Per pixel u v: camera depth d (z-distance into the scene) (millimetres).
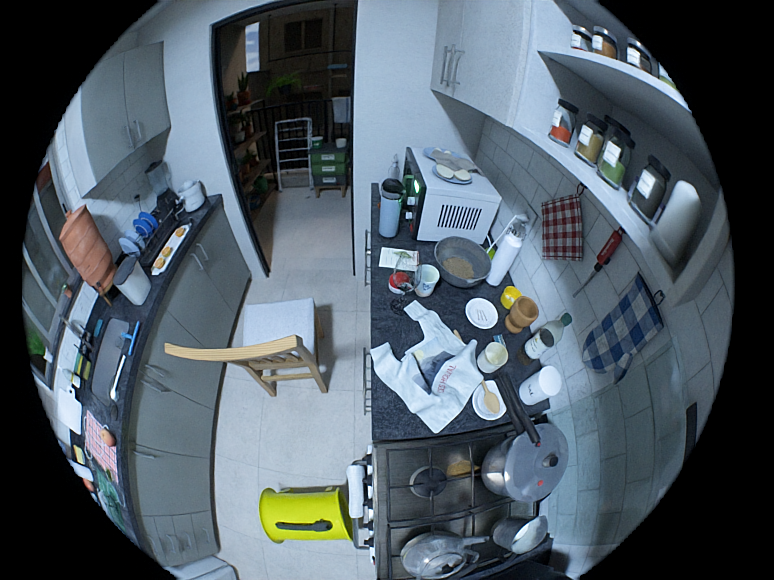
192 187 1056
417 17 550
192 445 812
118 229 767
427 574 194
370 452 653
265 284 1954
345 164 2490
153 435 540
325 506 720
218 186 1242
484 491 449
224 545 508
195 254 1107
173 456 615
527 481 314
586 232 477
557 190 582
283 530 571
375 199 1213
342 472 1100
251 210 2460
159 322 786
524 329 761
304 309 1281
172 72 512
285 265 2101
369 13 538
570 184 513
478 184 868
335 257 2187
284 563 546
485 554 276
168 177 1085
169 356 831
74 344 335
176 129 840
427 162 961
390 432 551
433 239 999
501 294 859
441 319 782
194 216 1127
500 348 650
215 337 1318
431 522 377
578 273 522
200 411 999
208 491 747
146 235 922
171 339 868
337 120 2358
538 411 564
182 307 988
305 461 1122
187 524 380
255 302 1832
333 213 2619
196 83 655
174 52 397
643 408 198
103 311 637
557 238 587
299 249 2237
